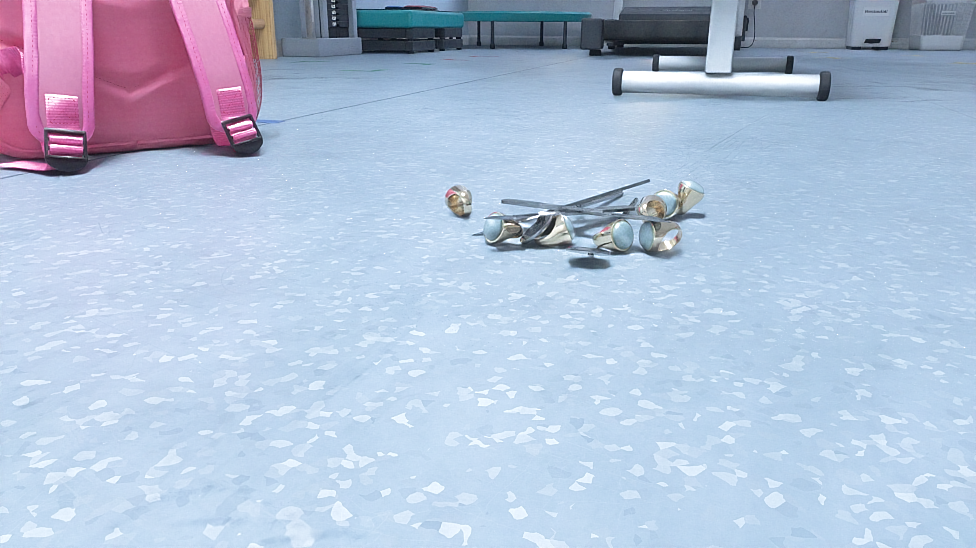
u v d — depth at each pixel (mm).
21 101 768
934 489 238
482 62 3033
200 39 799
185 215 574
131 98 831
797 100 1507
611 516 224
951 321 374
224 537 214
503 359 329
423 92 1649
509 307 390
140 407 286
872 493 236
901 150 896
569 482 240
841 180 719
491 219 496
